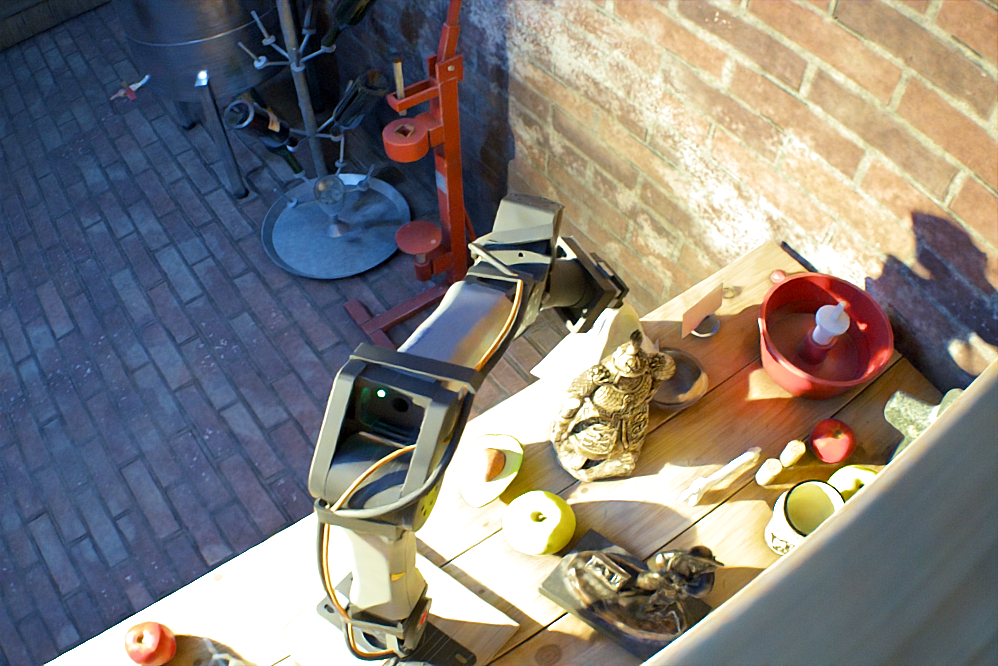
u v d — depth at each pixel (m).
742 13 1.033
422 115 1.673
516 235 0.804
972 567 0.130
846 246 1.137
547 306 0.879
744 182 1.259
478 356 0.687
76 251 2.351
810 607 0.128
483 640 0.900
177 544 1.838
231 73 2.057
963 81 0.794
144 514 1.878
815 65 0.983
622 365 0.844
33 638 1.680
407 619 0.780
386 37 2.049
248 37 1.991
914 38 0.817
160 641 0.852
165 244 2.357
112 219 2.422
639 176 1.501
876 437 1.053
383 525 0.600
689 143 1.316
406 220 2.362
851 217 1.096
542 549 0.929
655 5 1.170
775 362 1.049
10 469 1.935
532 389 1.102
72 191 2.502
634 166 1.495
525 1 1.444
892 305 1.120
